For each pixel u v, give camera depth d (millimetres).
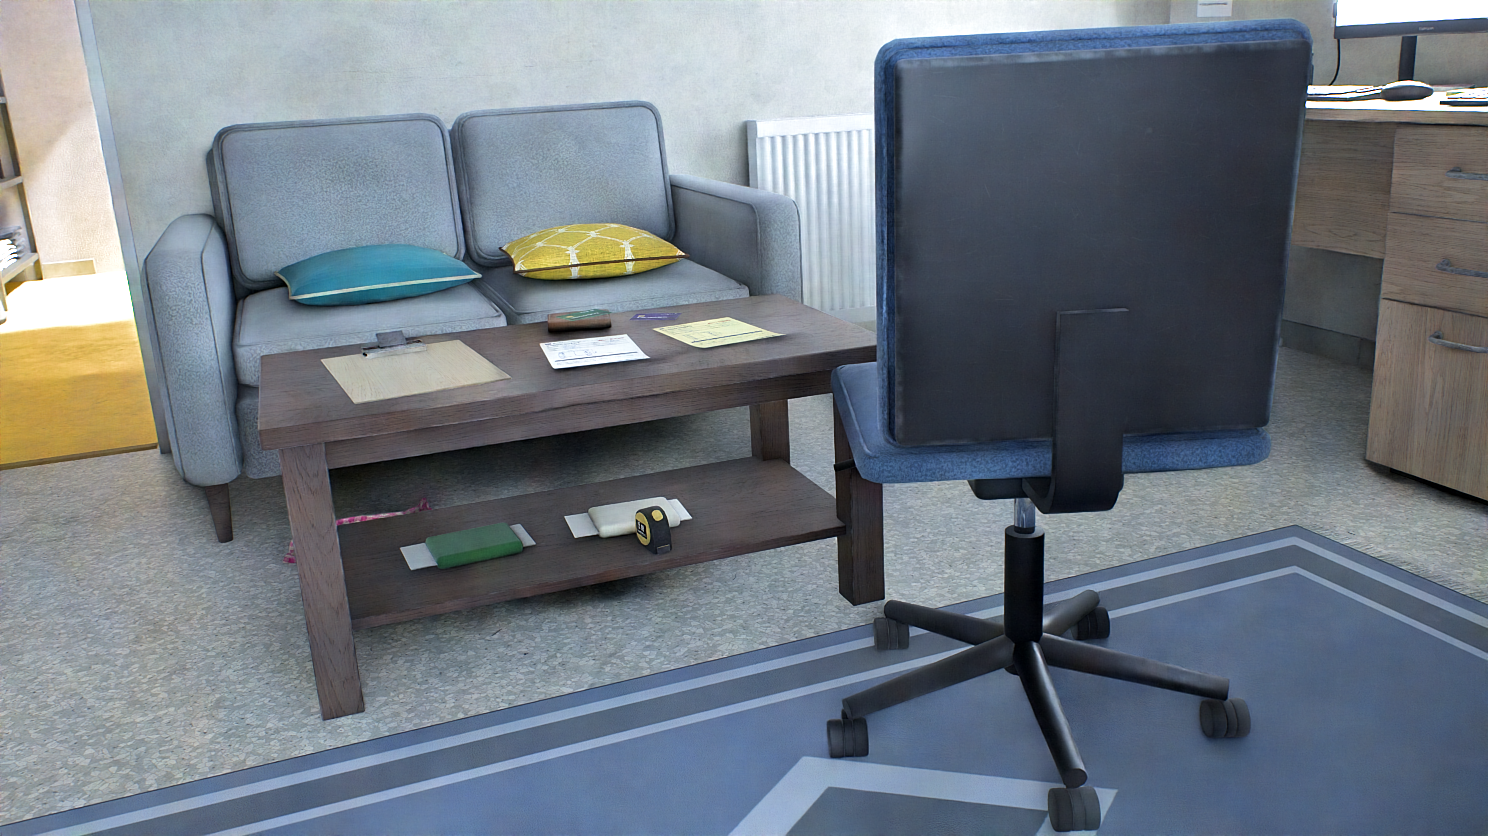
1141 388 1276
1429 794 1452
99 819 1539
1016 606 1607
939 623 1750
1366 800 1447
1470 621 1867
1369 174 3032
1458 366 2284
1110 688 1727
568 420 1802
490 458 2924
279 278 2816
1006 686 1747
